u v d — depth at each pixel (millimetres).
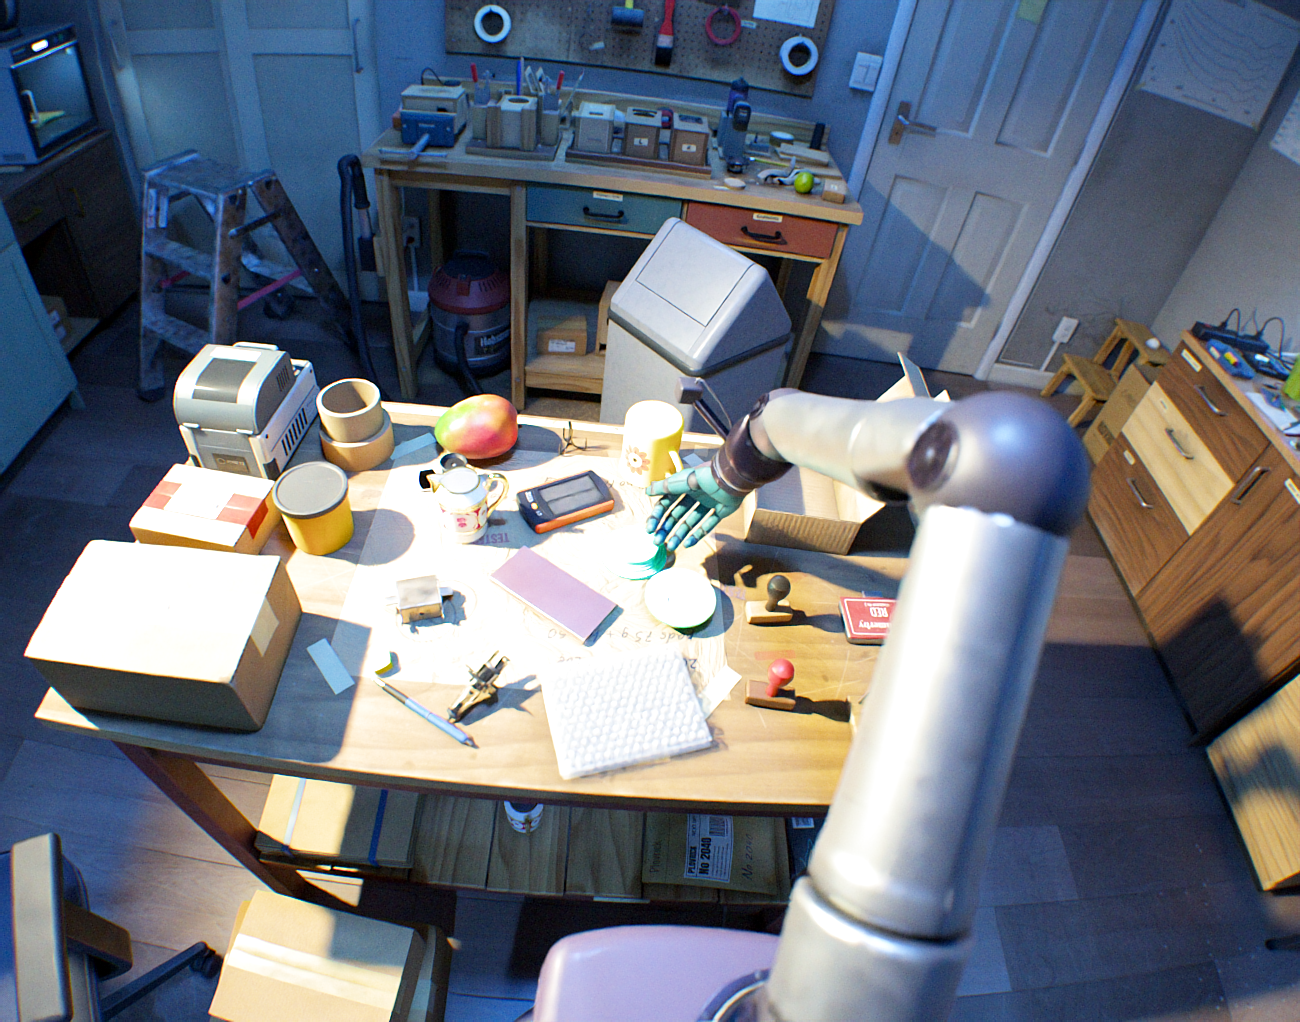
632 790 708
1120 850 1561
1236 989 1310
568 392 2565
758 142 2129
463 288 2262
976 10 1998
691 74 2164
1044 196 2438
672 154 1883
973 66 2128
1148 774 1723
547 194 1894
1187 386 1924
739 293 1623
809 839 1497
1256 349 1895
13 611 1602
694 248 1703
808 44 2032
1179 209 2423
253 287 2799
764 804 720
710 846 1176
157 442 2115
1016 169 2372
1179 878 1513
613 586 892
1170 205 2416
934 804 325
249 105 2226
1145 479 2087
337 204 2523
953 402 412
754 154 2121
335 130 2319
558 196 1898
